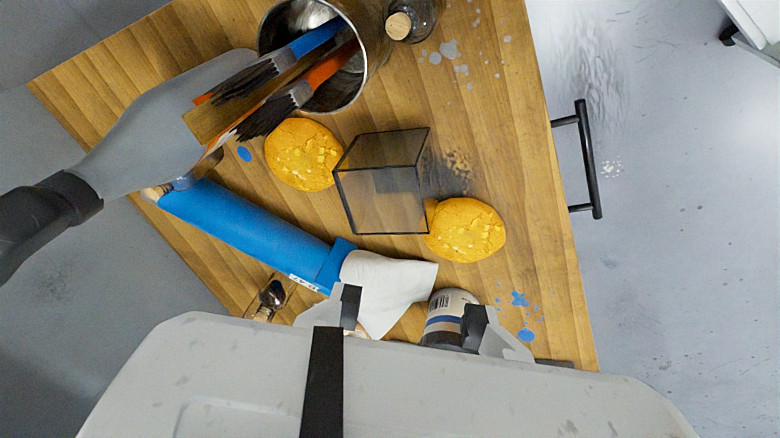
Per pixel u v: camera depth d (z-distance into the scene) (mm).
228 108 220
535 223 430
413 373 141
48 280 461
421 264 490
